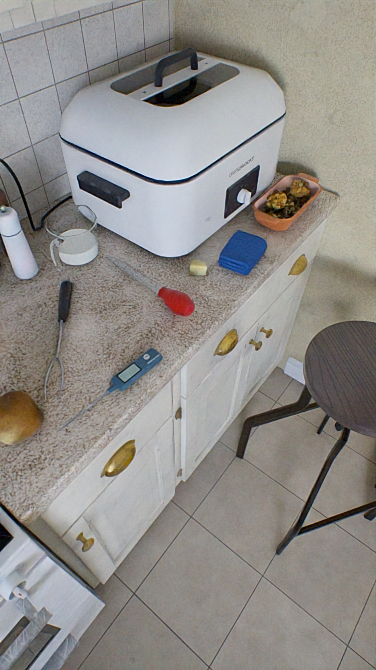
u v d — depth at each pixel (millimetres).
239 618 1312
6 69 890
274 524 1490
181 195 852
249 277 974
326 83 1053
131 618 1310
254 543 1450
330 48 1000
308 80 1076
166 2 1137
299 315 1631
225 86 908
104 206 986
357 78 1003
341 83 1032
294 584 1372
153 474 1126
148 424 889
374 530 1479
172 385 947
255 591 1359
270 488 1571
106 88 891
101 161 893
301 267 1192
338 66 1013
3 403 682
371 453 1662
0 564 590
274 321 1351
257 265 1000
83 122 881
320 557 1423
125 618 1310
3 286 948
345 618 1314
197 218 927
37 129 1017
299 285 1389
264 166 1068
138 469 998
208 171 872
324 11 961
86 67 1040
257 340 1286
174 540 1454
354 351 1010
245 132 924
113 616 1313
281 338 1608
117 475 898
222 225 1059
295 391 1841
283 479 1593
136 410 770
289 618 1313
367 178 1136
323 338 1035
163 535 1464
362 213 1207
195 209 902
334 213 1263
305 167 1230
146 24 1121
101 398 757
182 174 823
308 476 1601
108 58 1078
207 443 1478
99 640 1274
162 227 910
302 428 1728
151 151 809
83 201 1030
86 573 1130
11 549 602
